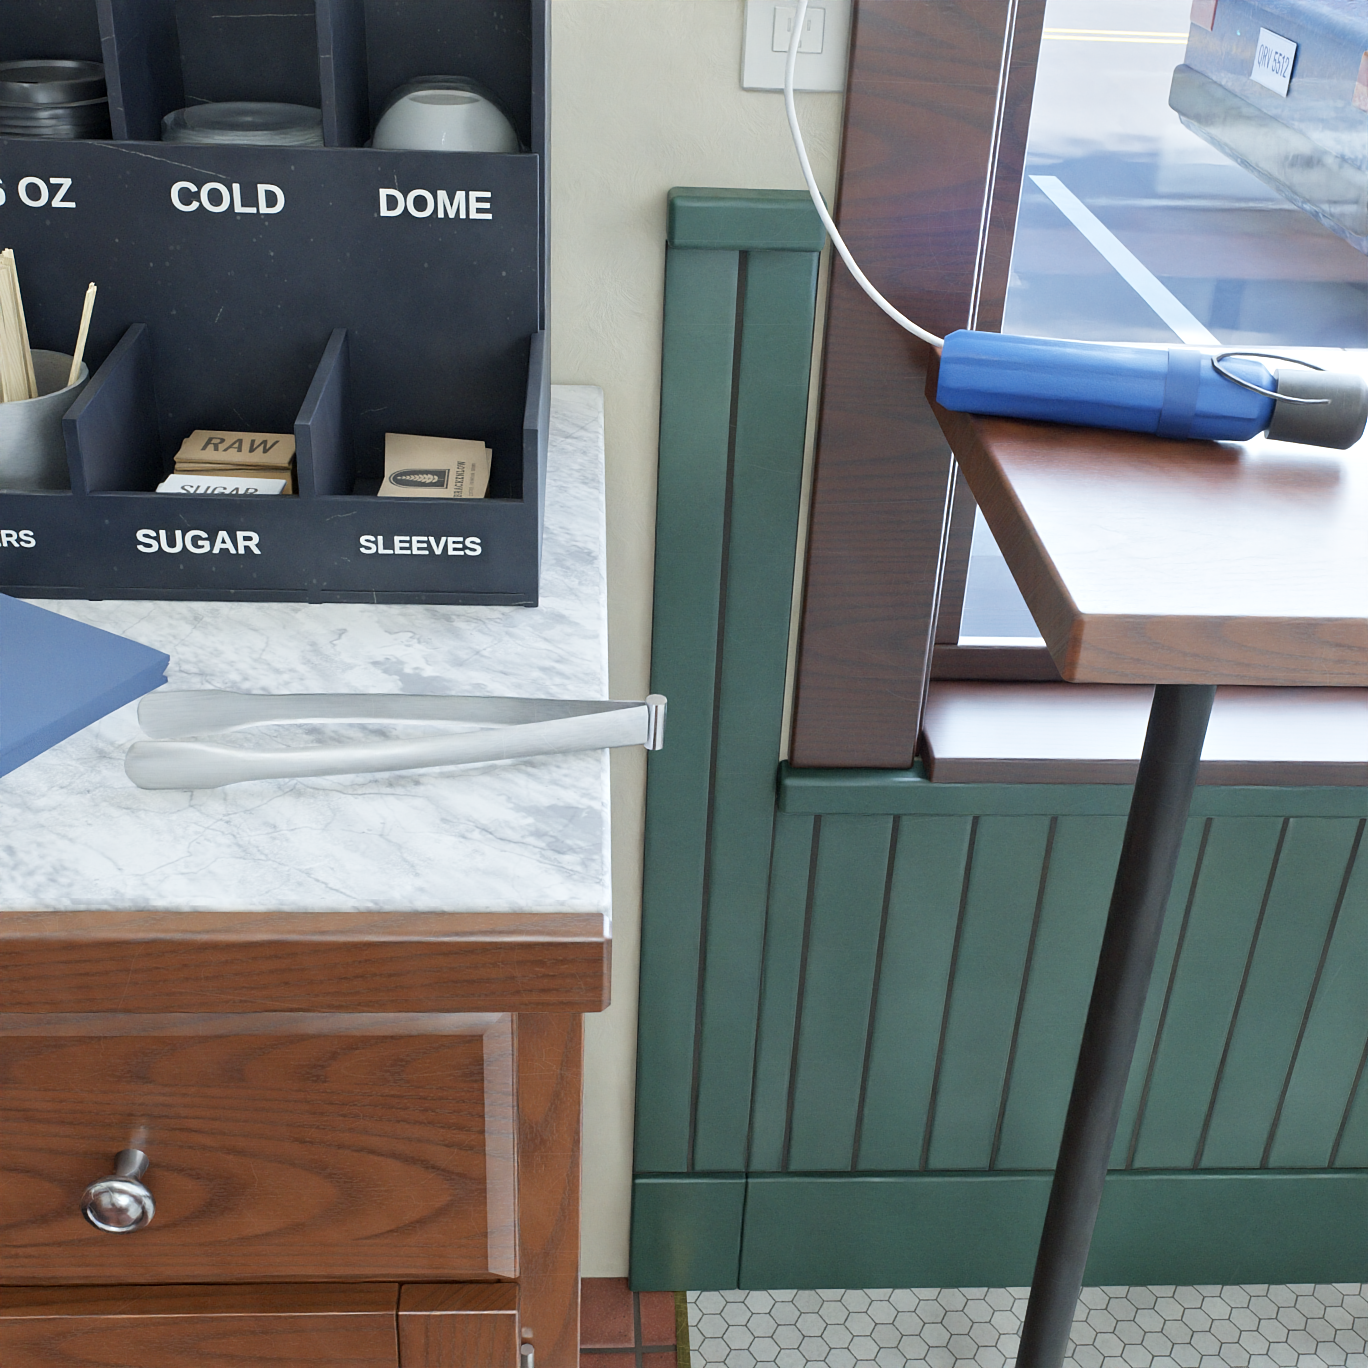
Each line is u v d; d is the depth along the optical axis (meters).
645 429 1.212
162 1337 0.799
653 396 1.200
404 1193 0.760
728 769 1.345
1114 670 0.818
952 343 1.004
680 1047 1.487
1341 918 1.452
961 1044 1.501
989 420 1.021
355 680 0.818
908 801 1.342
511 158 0.922
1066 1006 1.485
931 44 1.072
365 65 1.029
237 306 0.955
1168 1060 1.523
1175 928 1.448
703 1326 1.599
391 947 0.653
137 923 0.651
